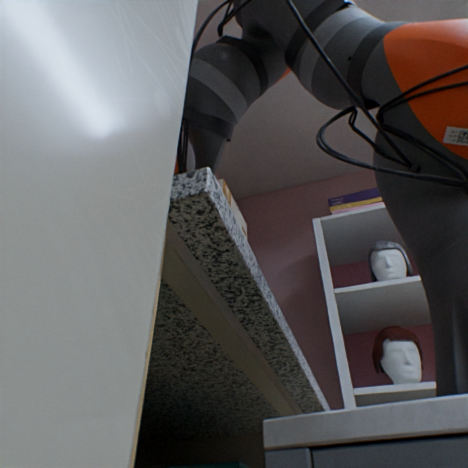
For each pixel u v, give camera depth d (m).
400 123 0.475
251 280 0.390
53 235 0.079
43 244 0.076
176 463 0.875
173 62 0.176
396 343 1.591
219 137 0.693
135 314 0.102
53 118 0.087
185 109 0.668
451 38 0.434
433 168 0.463
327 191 2.651
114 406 0.087
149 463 0.893
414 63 0.456
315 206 2.605
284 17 0.617
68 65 0.097
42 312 0.072
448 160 0.409
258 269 0.418
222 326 0.424
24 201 0.073
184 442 0.896
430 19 1.937
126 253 0.104
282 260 2.425
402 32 0.491
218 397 0.673
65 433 0.072
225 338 0.447
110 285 0.094
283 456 0.220
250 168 2.654
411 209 0.468
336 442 0.212
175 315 0.447
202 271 0.371
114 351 0.091
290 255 2.429
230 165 2.634
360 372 1.849
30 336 0.069
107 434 0.083
